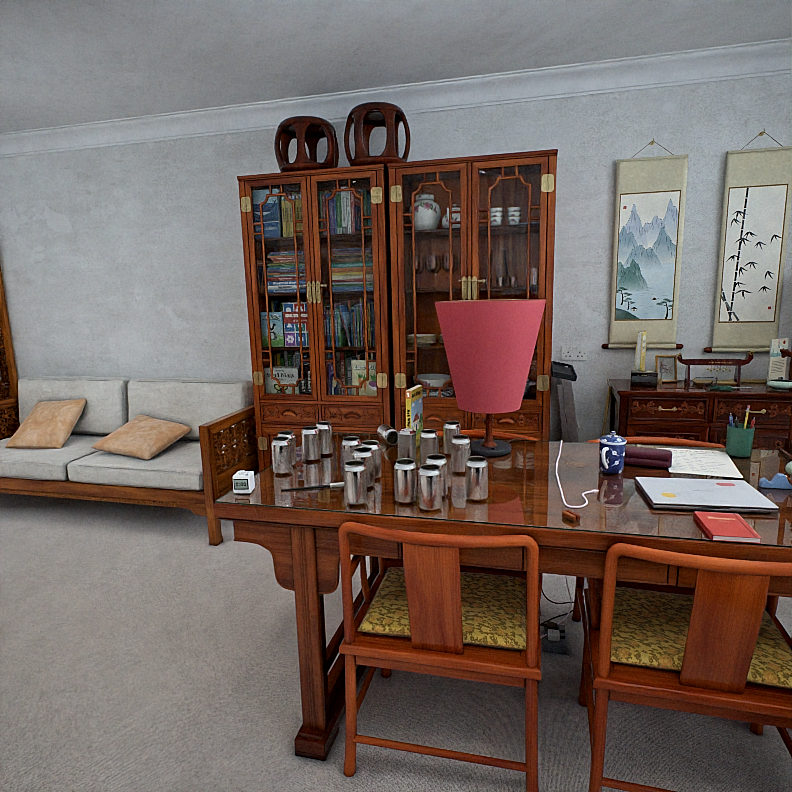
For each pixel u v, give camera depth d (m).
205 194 3.729
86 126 3.742
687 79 2.916
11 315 4.314
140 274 3.964
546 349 2.973
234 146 3.618
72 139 3.867
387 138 3.000
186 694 2.042
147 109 3.487
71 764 1.746
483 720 1.883
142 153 3.789
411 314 3.467
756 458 1.968
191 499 3.243
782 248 2.944
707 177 2.990
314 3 2.267
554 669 2.126
